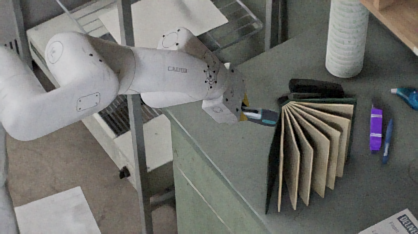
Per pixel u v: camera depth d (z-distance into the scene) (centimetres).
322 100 213.6
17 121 170.3
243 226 232.2
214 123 233.9
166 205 338.2
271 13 286.7
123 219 335.1
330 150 213.9
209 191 240.5
